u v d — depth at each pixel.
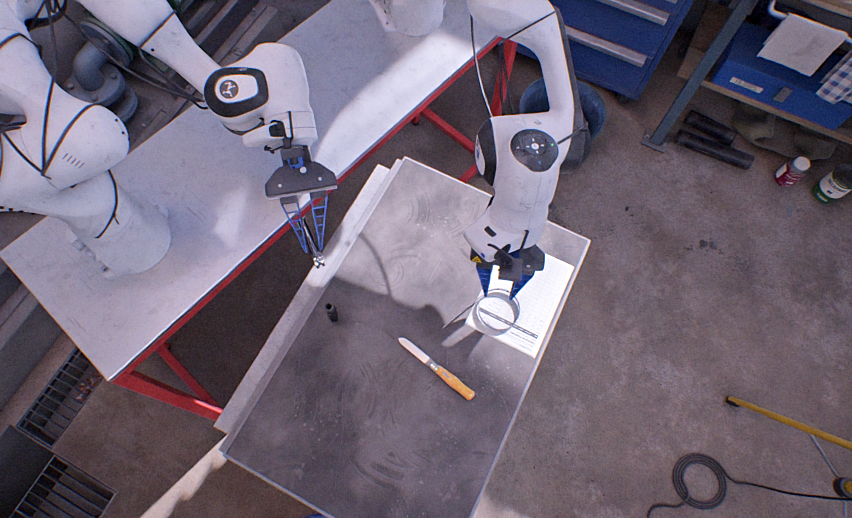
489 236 0.875
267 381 1.060
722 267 2.120
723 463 1.847
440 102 2.392
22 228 1.800
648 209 2.211
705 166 2.294
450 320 1.094
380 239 1.175
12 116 2.121
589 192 2.235
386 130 1.322
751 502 1.802
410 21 1.403
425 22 1.411
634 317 2.036
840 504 1.805
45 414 1.960
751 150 2.330
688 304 2.060
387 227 1.186
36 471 2.088
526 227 0.858
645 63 2.092
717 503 1.793
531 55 2.328
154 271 1.173
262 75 0.971
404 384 1.059
